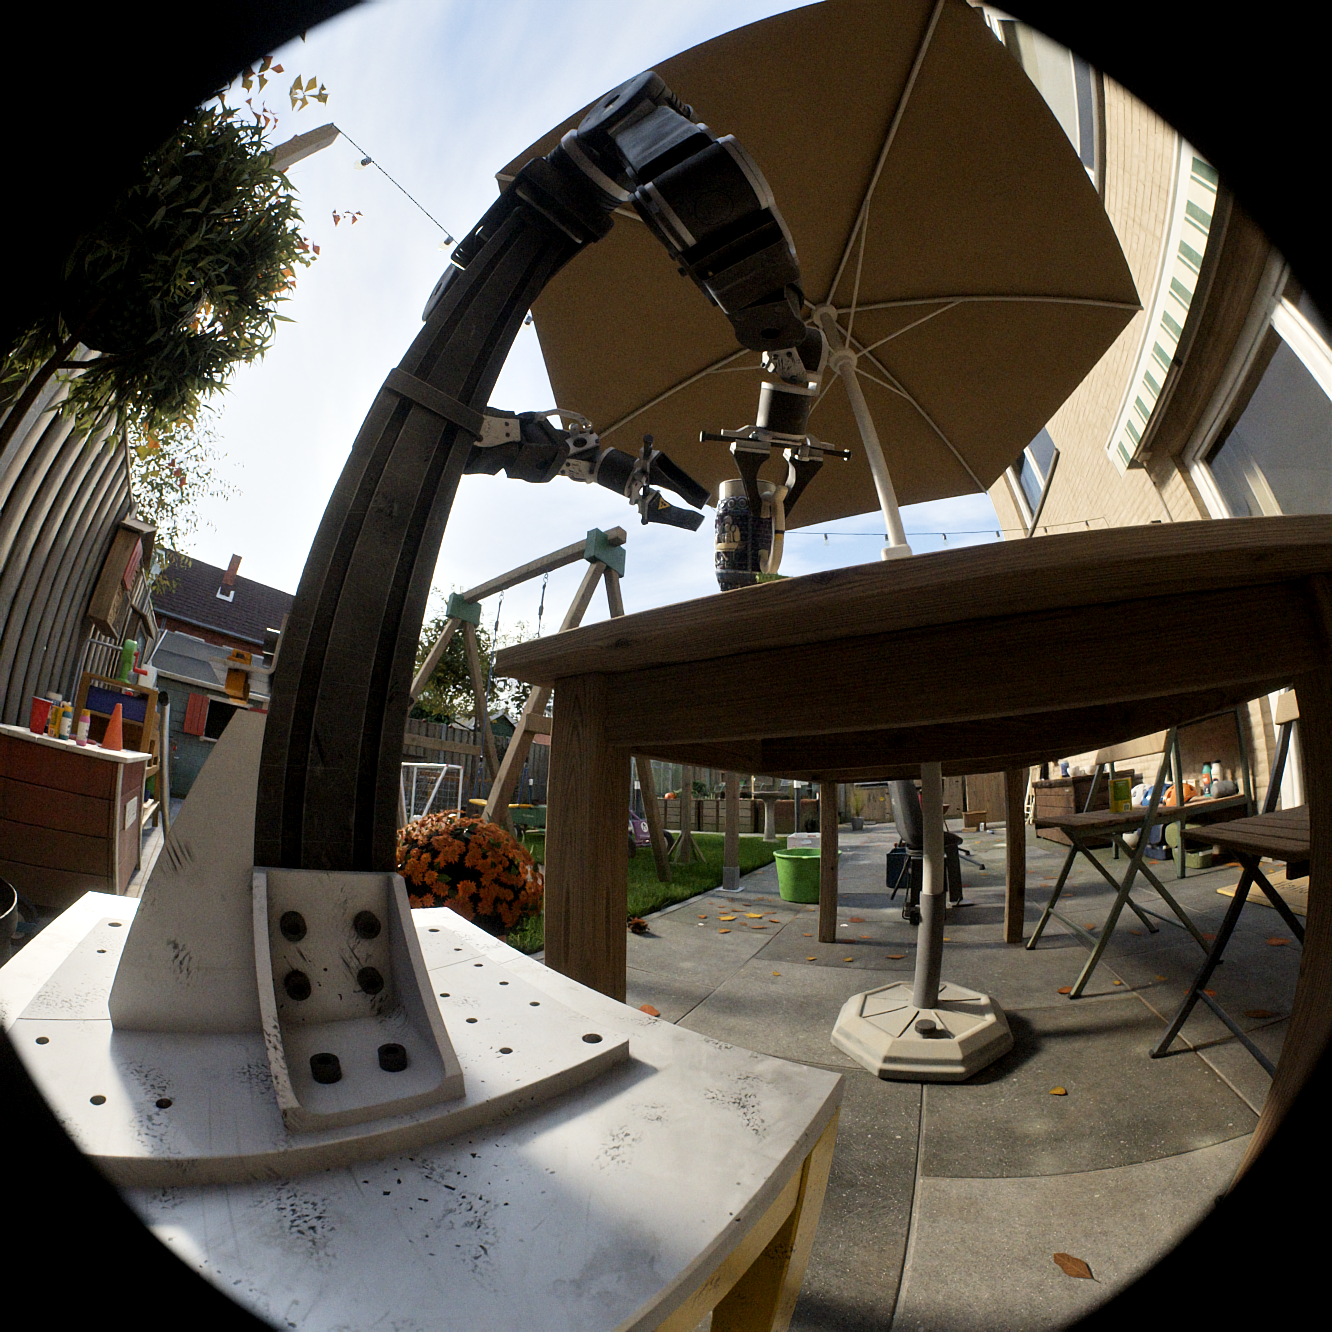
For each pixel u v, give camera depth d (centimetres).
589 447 52.5
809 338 33.6
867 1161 37.4
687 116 18.4
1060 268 68.0
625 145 17.3
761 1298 7.2
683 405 170.5
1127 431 141.8
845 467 198.2
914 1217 24.5
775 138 58.0
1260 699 90.2
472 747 324.8
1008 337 105.8
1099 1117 26.9
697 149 16.9
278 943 10.1
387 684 16.3
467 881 81.8
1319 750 9.5
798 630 31.5
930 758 67.0
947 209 68.1
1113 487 202.5
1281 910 21.8
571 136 19.7
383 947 13.3
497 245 21.9
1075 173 33.7
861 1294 15.1
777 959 133.2
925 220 75.5
